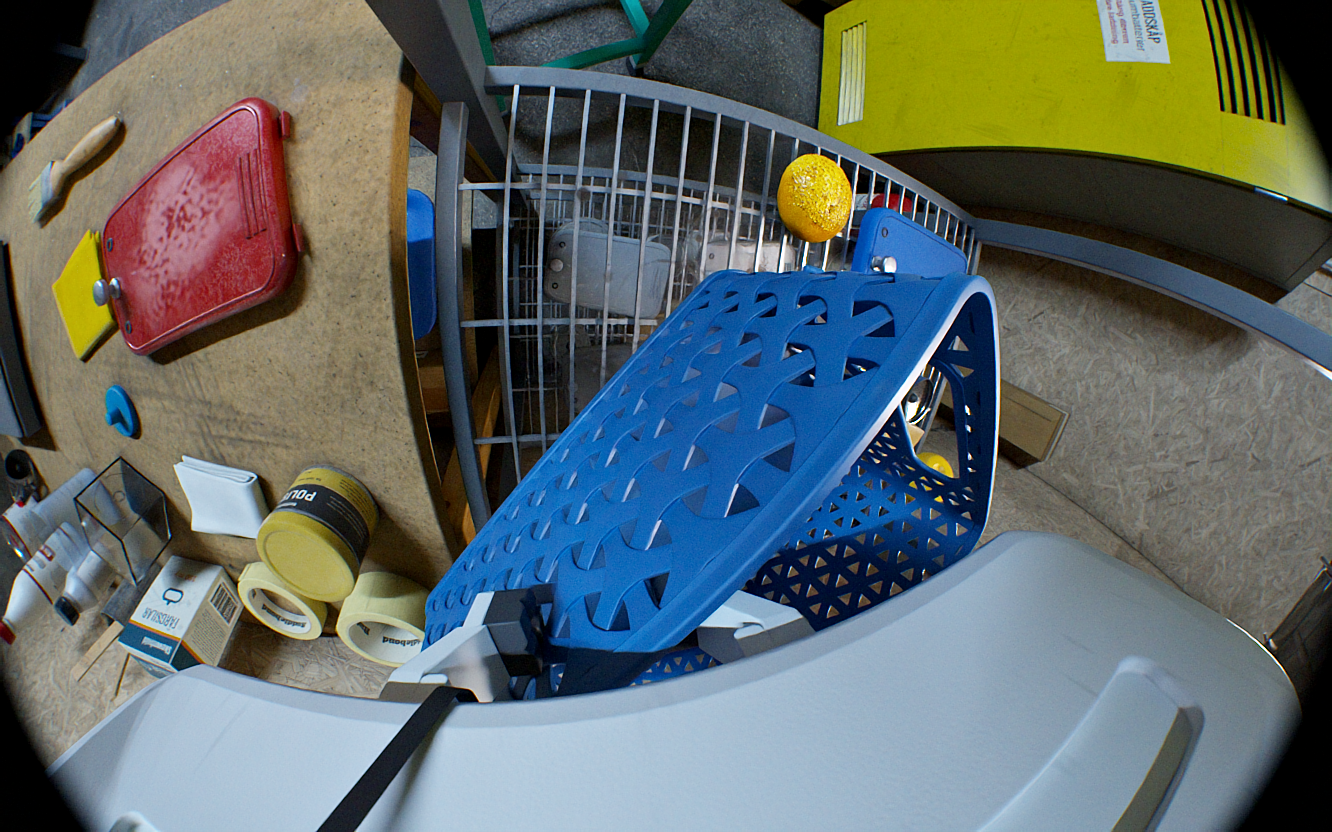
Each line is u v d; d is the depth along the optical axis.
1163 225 0.252
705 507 0.079
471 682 0.061
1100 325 0.530
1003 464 0.805
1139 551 0.399
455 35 0.096
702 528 0.074
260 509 0.185
